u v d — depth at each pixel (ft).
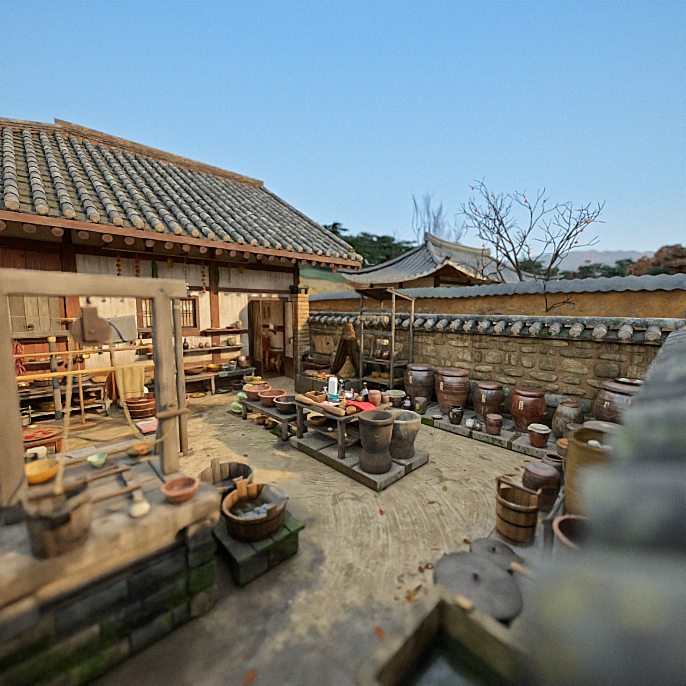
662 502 1.342
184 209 20.555
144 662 5.360
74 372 10.304
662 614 0.795
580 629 0.868
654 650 0.764
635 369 12.634
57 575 4.539
